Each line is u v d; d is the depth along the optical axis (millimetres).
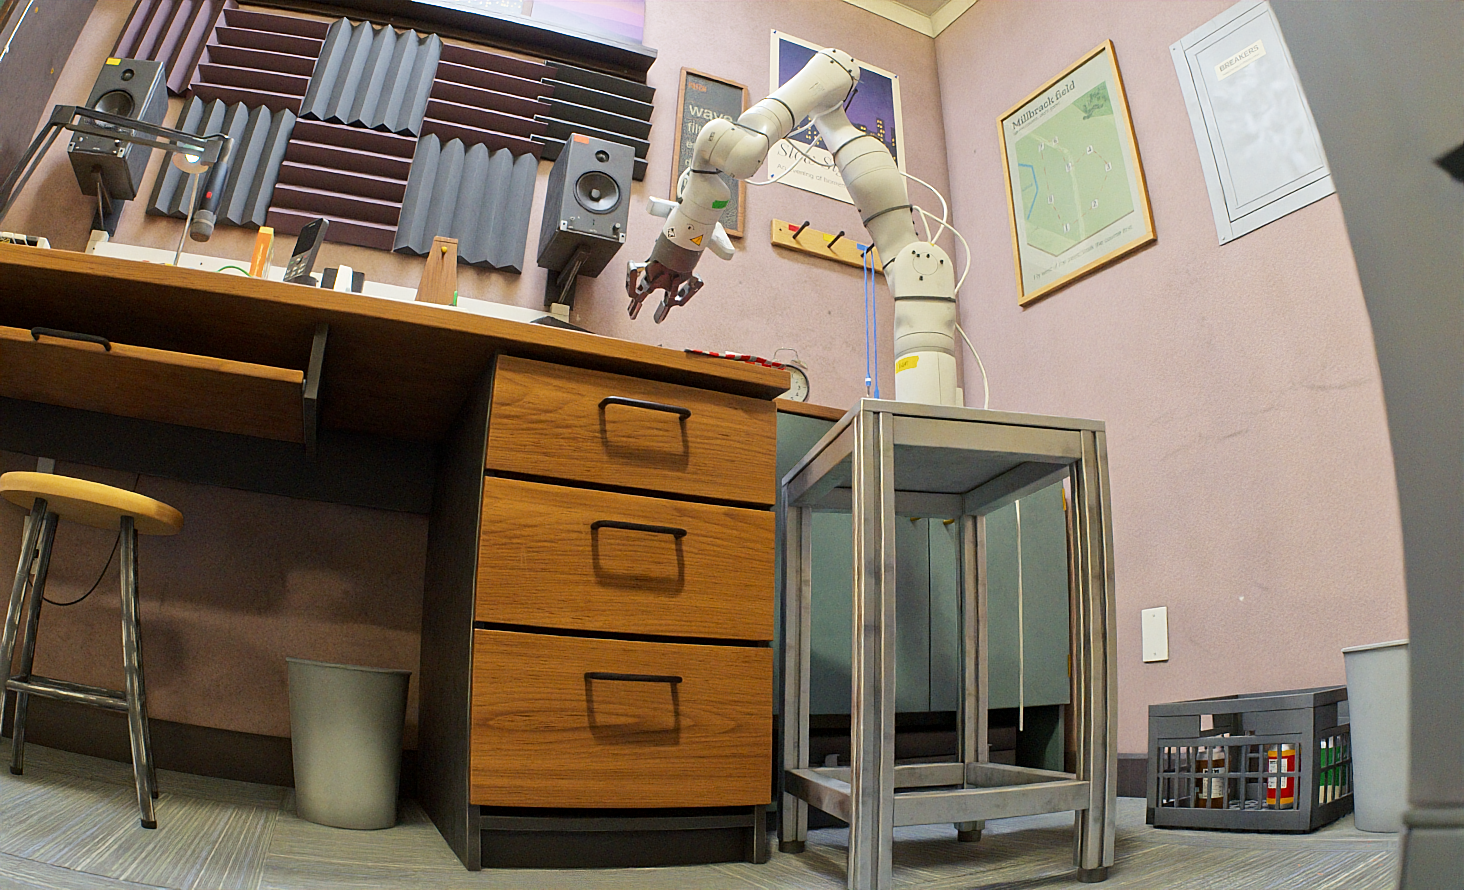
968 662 1428
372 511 1691
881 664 1000
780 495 1640
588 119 2100
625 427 1246
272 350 1192
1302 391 1523
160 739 1357
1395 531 1298
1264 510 1576
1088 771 1020
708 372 1304
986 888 1008
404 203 1842
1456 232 145
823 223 2399
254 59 1704
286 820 1144
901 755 1704
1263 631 1531
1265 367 1611
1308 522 1477
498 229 1928
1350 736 1153
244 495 1566
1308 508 1481
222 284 992
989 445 1097
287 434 1286
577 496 1191
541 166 2040
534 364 1203
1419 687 147
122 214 1522
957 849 1294
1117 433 1968
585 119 2098
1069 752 1929
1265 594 1542
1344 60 173
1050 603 1896
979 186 2543
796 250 2330
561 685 1120
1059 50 2261
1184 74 1841
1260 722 1177
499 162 1950
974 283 2518
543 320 1337
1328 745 1110
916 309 1326
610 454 1227
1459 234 144
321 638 1582
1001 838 1370
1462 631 138
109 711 1319
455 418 1502
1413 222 157
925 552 1764
